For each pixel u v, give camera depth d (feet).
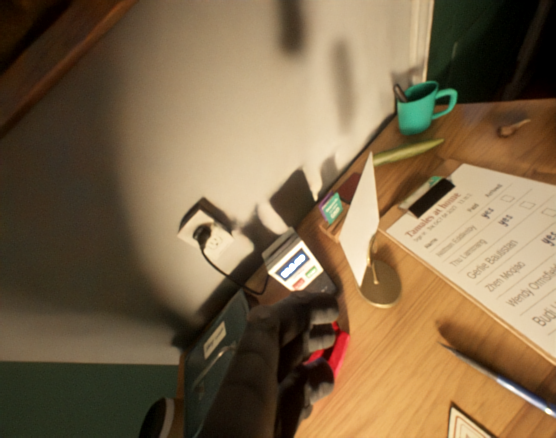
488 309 0.697
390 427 0.684
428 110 1.279
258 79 1.004
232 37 0.864
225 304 1.710
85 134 0.754
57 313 0.997
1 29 0.544
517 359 0.606
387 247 1.067
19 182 0.719
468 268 0.794
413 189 1.165
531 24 2.466
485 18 1.899
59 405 1.017
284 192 1.473
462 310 0.744
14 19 0.548
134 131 0.830
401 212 1.125
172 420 1.032
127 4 0.640
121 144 0.827
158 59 0.768
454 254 0.850
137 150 0.866
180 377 1.461
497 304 0.688
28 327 0.955
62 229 0.851
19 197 0.736
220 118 0.991
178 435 1.057
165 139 0.904
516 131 1.005
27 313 0.925
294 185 1.497
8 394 0.911
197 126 0.951
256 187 1.311
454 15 1.612
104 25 0.629
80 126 0.737
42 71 0.599
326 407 0.826
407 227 1.048
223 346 1.097
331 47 1.140
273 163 1.296
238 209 1.314
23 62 0.574
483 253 0.792
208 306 1.601
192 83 0.862
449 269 0.830
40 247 0.838
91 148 0.782
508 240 0.769
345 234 0.460
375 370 0.798
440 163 1.167
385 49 1.366
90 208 0.870
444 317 0.764
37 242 0.825
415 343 0.772
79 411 1.061
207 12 0.783
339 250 1.249
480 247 0.809
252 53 0.935
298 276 1.093
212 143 1.026
